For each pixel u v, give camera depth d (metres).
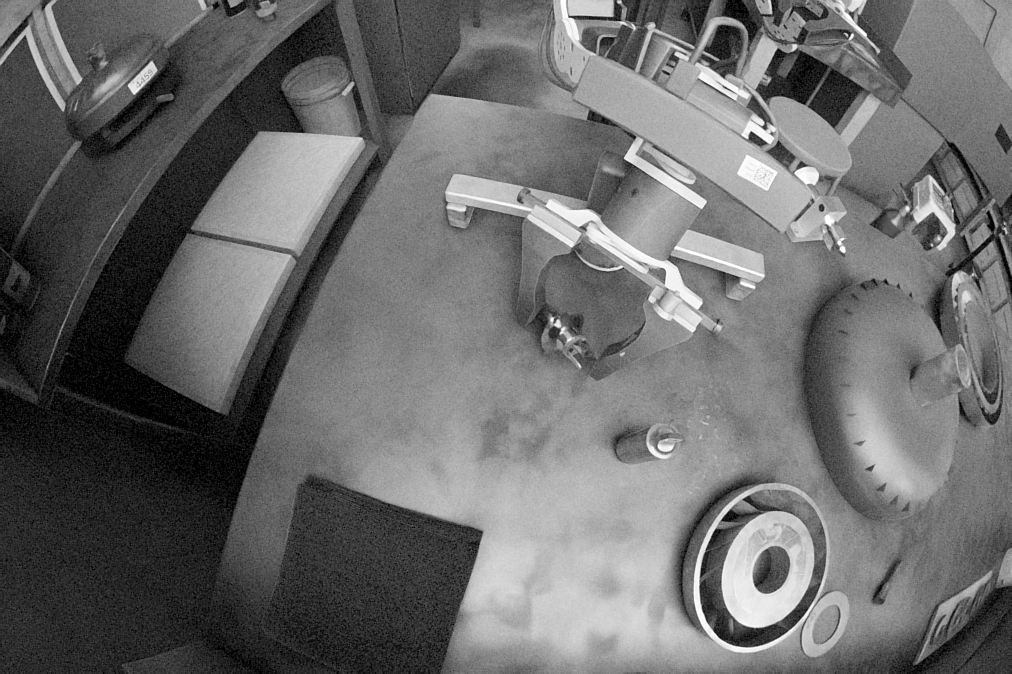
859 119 1.049
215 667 0.200
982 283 1.386
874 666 0.192
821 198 0.339
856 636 0.219
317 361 0.333
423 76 1.646
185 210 1.255
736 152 0.147
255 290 1.084
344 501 0.280
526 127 0.444
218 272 1.111
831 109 1.431
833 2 0.222
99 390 0.992
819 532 0.255
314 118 1.440
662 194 0.220
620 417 0.317
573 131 0.443
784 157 1.217
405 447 0.307
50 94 0.389
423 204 0.397
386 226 0.387
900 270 0.383
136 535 0.363
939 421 0.245
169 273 1.115
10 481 0.195
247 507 0.284
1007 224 0.975
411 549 0.269
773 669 0.223
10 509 0.155
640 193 0.228
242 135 1.422
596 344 0.340
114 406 1.064
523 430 0.313
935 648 0.147
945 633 0.152
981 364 0.316
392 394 0.323
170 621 0.239
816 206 0.349
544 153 0.427
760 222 0.398
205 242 1.159
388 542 0.270
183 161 1.160
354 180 1.297
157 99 0.525
